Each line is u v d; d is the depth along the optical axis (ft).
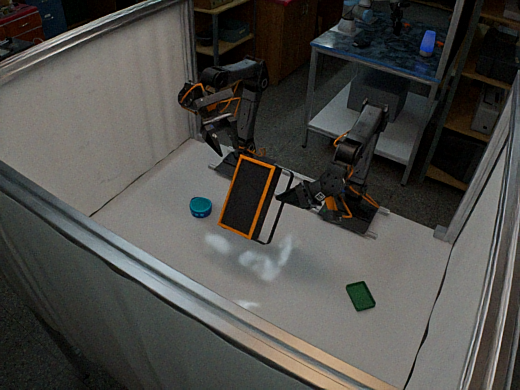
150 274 1.615
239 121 5.089
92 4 16.016
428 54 8.006
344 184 3.487
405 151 9.000
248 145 5.144
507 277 1.630
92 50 3.941
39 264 2.332
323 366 1.328
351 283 4.162
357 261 4.457
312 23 12.974
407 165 8.832
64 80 3.789
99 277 1.758
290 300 4.062
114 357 2.751
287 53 12.247
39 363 5.766
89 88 4.113
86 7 16.283
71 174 4.346
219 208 5.028
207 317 1.447
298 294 4.119
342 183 3.400
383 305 4.028
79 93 4.035
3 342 5.965
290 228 4.810
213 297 1.513
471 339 1.487
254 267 4.366
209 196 5.185
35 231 1.942
